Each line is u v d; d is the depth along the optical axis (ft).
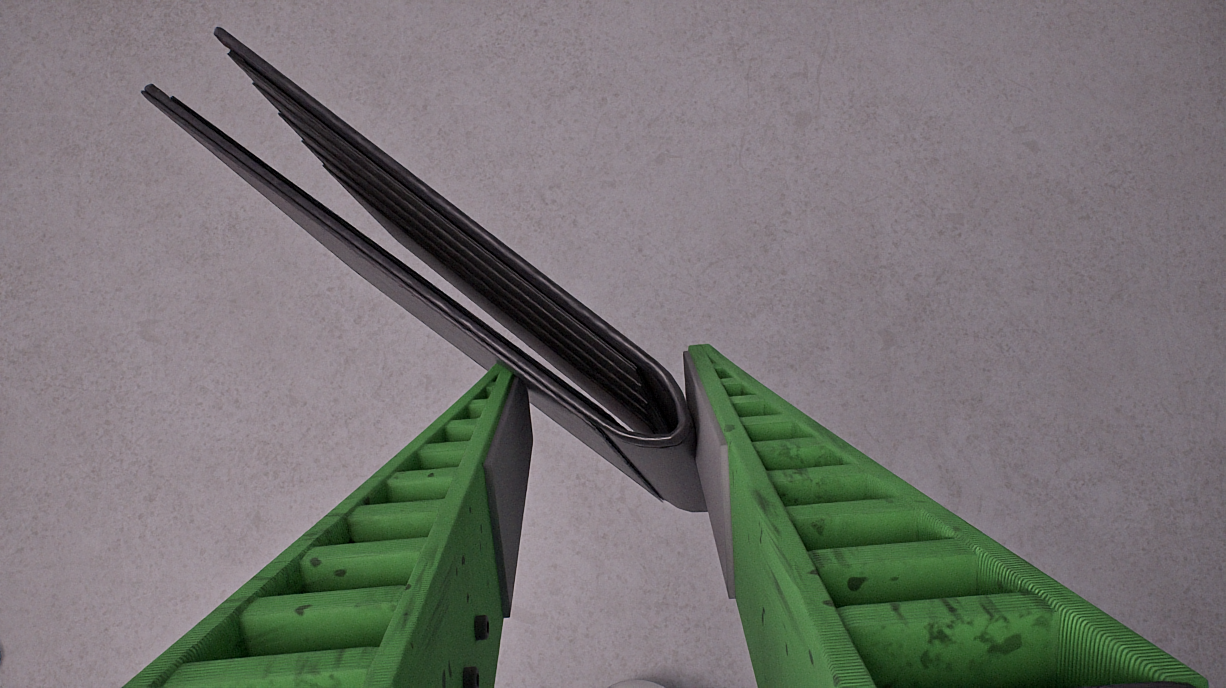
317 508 1.721
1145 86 1.822
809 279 1.772
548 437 1.731
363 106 1.878
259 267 1.819
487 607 0.359
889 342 1.742
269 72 0.553
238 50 0.563
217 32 0.567
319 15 1.922
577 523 1.698
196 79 1.904
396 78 1.888
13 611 1.706
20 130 1.896
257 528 1.718
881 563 0.263
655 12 1.895
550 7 1.906
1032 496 1.677
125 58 1.919
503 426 0.430
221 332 1.795
